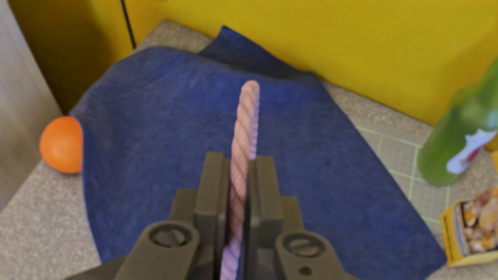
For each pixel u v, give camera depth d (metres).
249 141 0.131
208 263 0.090
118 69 0.609
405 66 0.521
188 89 0.579
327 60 0.581
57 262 0.459
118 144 0.539
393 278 0.454
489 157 0.545
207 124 0.559
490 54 0.442
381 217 0.492
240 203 0.125
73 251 0.468
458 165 0.463
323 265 0.082
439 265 0.460
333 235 0.482
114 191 0.502
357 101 0.591
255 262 0.099
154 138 0.546
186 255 0.082
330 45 0.557
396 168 0.532
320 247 0.092
